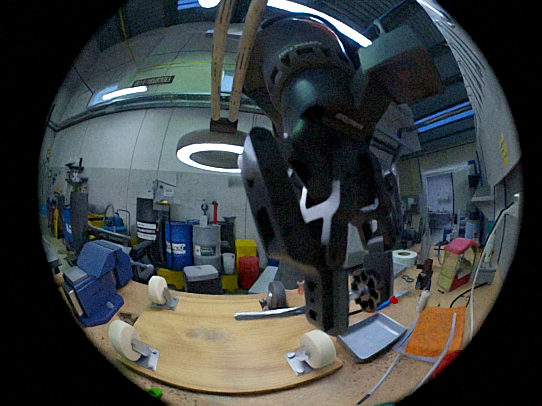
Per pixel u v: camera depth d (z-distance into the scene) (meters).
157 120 2.141
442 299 0.175
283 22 0.110
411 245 3.120
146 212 1.461
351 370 0.102
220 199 2.478
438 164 2.816
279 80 0.112
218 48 0.069
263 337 0.209
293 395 0.063
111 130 1.681
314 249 0.060
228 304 0.319
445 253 0.273
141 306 0.193
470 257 0.267
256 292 0.639
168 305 0.233
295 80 0.098
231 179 2.571
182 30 2.137
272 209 0.053
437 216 4.601
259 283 0.740
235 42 2.822
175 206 2.198
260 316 0.062
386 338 0.156
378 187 0.084
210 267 1.414
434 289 0.247
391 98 0.069
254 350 0.167
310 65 0.096
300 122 0.084
